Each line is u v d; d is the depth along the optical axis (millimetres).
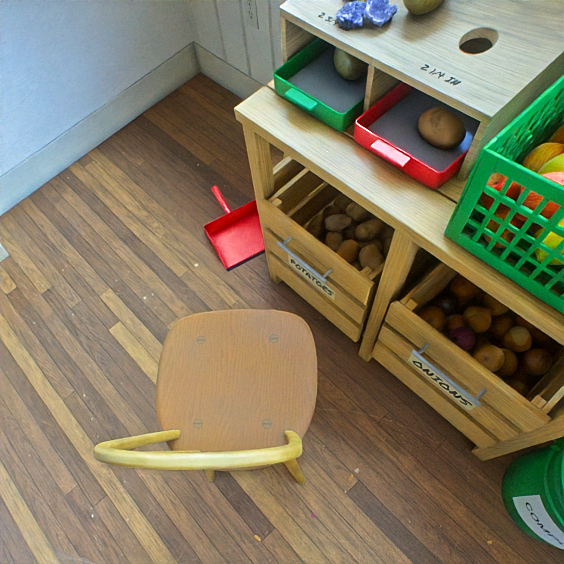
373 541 1197
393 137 815
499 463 1232
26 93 1670
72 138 1890
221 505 1289
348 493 1254
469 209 641
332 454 1304
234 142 1886
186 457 507
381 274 1024
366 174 803
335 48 938
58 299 1675
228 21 1703
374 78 765
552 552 1133
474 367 885
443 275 1064
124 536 1291
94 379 1515
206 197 1782
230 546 1241
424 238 734
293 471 1156
